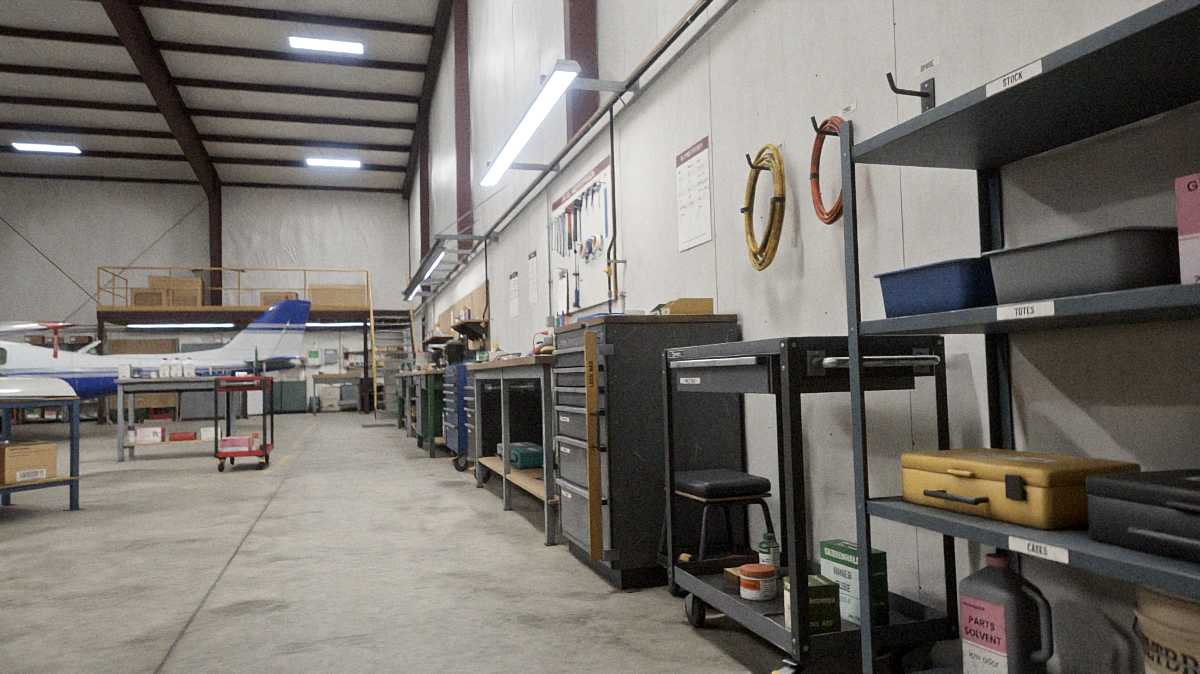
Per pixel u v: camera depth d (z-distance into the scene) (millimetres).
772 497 3032
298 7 14140
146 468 8191
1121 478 1313
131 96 17167
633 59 5227
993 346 1964
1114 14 1668
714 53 3460
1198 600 1148
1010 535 1410
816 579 2075
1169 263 1271
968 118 1558
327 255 23421
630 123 4487
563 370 3579
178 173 21916
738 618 2195
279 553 3898
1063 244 1330
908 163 1889
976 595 1705
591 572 3343
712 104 3484
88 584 3401
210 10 13920
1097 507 1330
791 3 2861
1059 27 1794
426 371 8394
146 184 22131
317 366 22403
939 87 2154
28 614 2976
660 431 3119
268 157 21046
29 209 21302
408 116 18890
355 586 3227
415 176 21774
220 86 16728
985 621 1684
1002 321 1421
